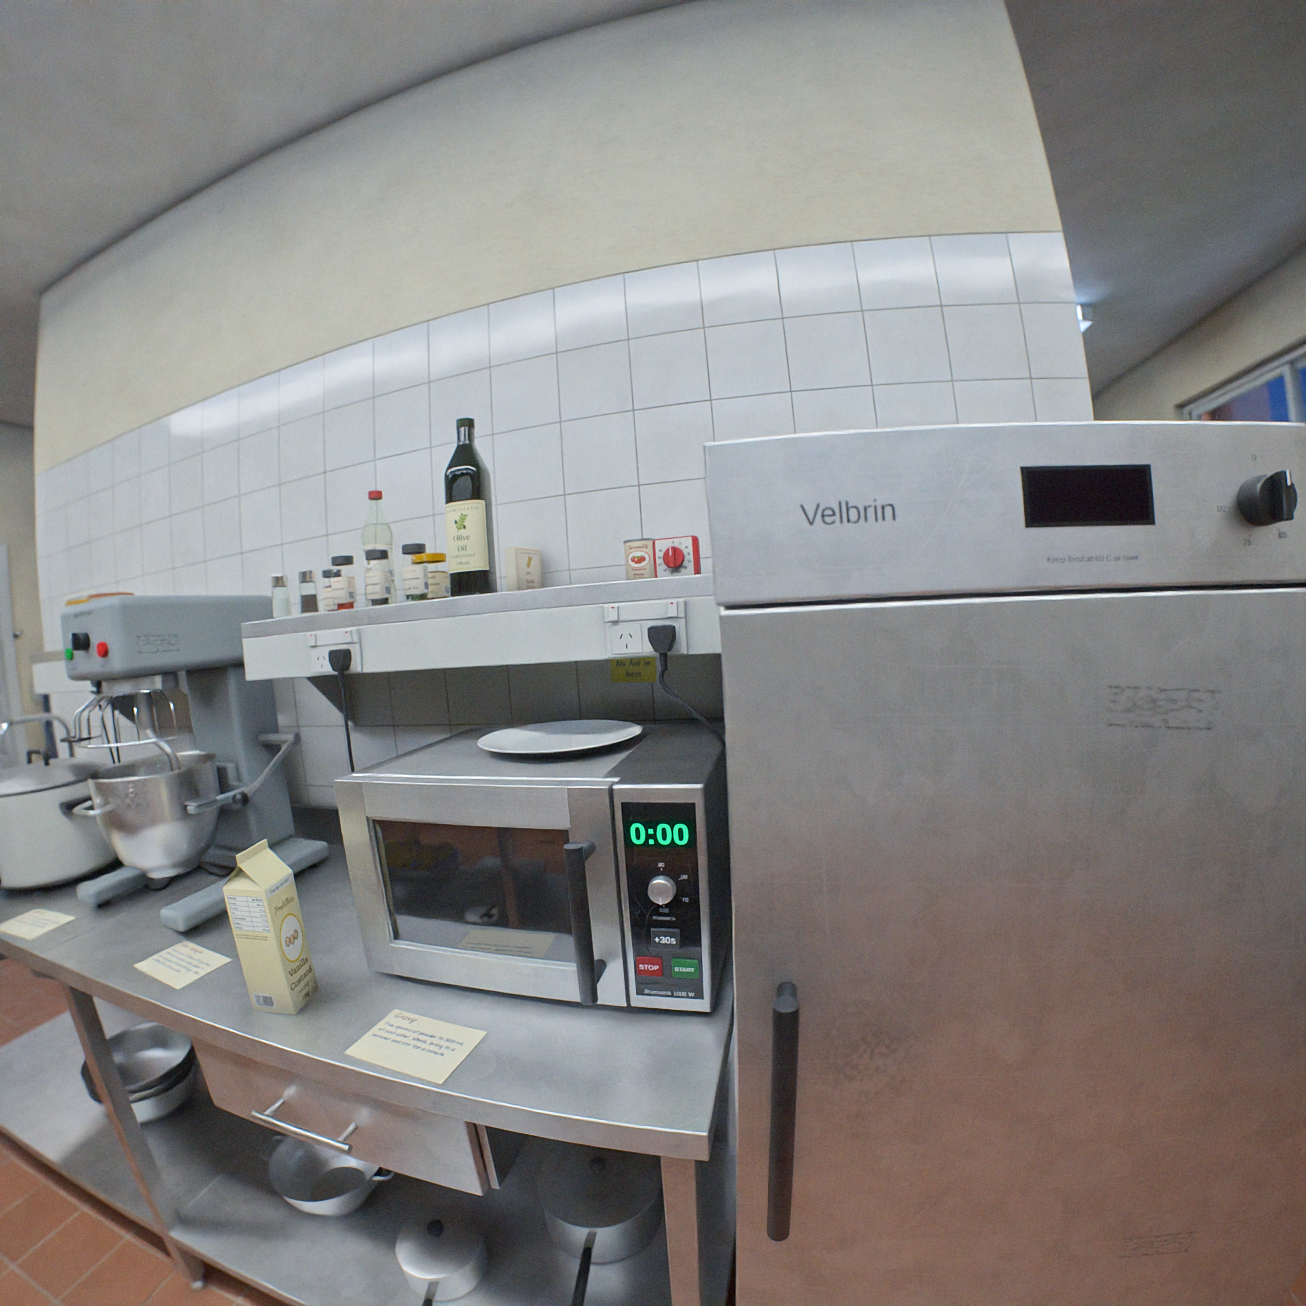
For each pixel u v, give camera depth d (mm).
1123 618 401
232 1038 676
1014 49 856
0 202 1144
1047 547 411
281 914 730
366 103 1191
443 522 1259
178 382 1425
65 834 1086
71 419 1569
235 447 1387
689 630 857
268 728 1274
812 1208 515
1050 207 895
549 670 1235
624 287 1112
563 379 1163
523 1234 995
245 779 1202
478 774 788
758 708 478
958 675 438
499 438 1209
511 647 924
